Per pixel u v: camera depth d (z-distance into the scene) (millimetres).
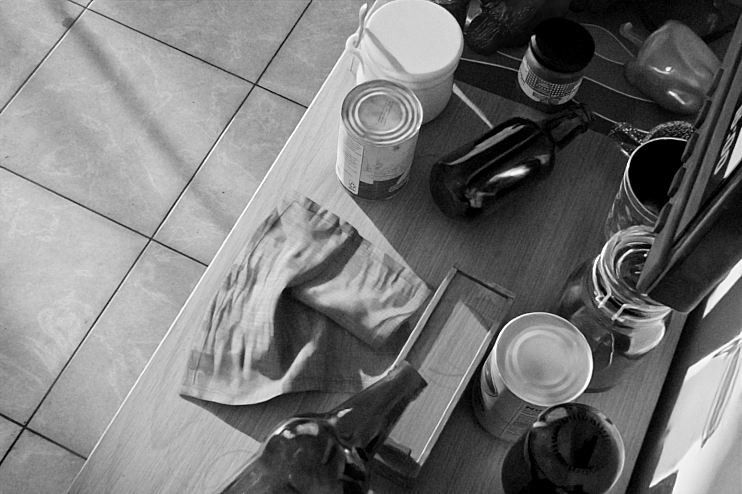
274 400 853
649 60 973
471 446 849
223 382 854
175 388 850
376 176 907
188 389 849
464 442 850
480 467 842
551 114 1015
